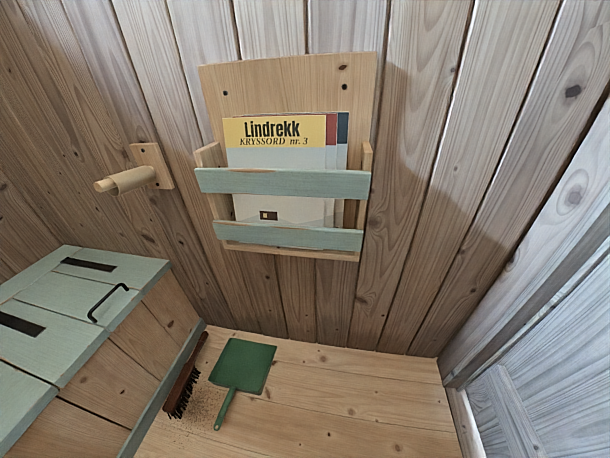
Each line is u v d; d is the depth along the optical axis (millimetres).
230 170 364
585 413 313
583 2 236
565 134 325
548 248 377
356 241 401
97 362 496
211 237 619
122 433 554
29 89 448
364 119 361
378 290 621
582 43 259
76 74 412
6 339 464
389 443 596
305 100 361
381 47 312
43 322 509
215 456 582
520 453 404
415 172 412
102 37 363
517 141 347
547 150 344
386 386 729
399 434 612
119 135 478
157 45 360
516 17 261
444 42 294
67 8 342
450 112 344
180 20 332
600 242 314
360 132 374
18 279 642
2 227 628
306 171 341
